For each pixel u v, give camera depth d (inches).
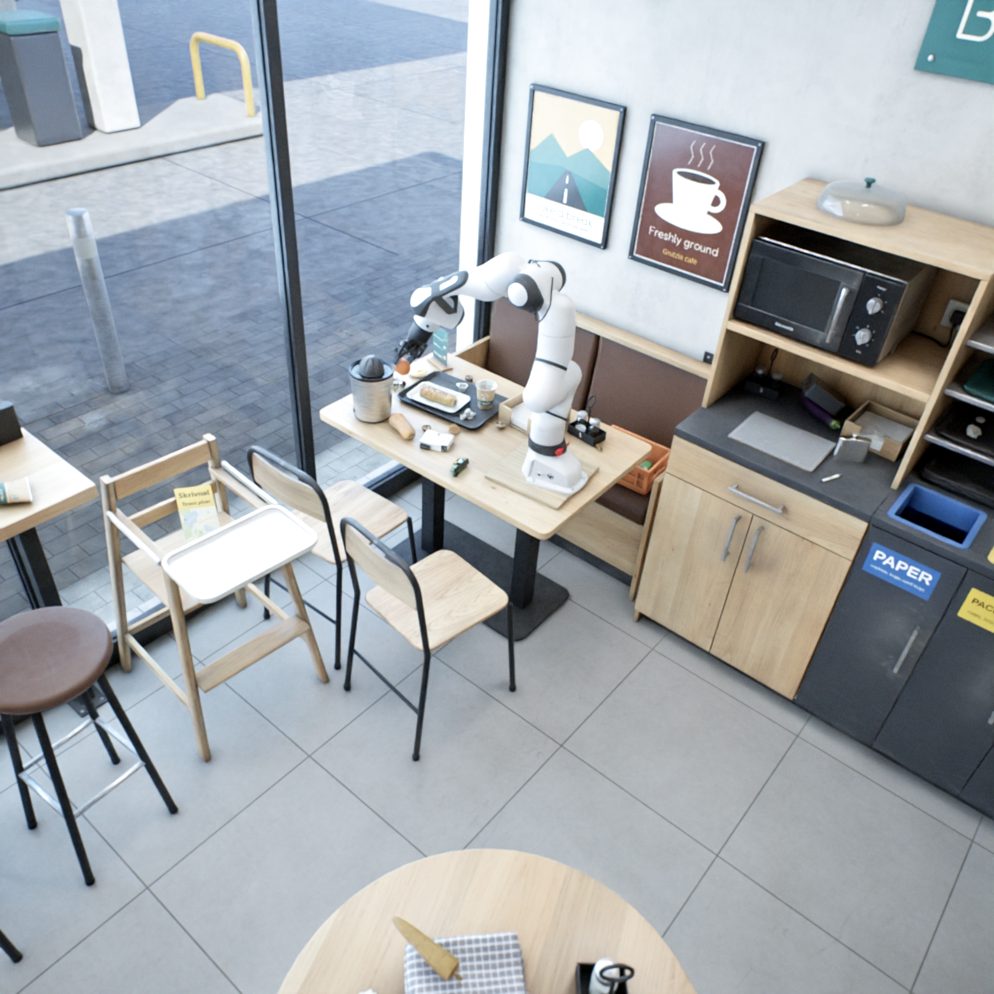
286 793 106.78
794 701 122.79
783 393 119.76
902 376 98.56
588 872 101.05
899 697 107.64
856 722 113.82
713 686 124.84
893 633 104.01
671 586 124.57
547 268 99.20
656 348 133.02
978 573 93.72
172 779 107.33
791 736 118.59
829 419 112.38
